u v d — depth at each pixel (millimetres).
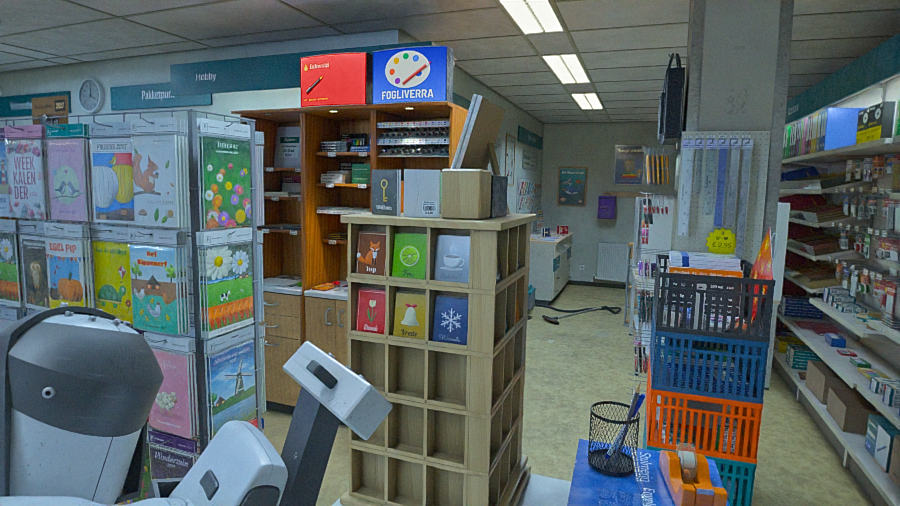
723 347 2529
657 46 3809
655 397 2071
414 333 820
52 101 1886
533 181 8140
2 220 1951
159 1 3033
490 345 768
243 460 285
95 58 4485
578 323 6198
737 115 2427
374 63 3017
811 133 4140
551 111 7250
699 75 2465
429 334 806
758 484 2828
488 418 780
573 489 816
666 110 2505
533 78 5065
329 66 3091
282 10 3182
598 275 8428
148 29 3606
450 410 801
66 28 3583
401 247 818
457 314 798
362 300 855
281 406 3632
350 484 883
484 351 773
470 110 829
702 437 2174
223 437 311
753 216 2427
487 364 773
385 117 3218
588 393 4084
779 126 2368
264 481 278
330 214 3618
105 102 4592
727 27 2405
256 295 1977
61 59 4525
